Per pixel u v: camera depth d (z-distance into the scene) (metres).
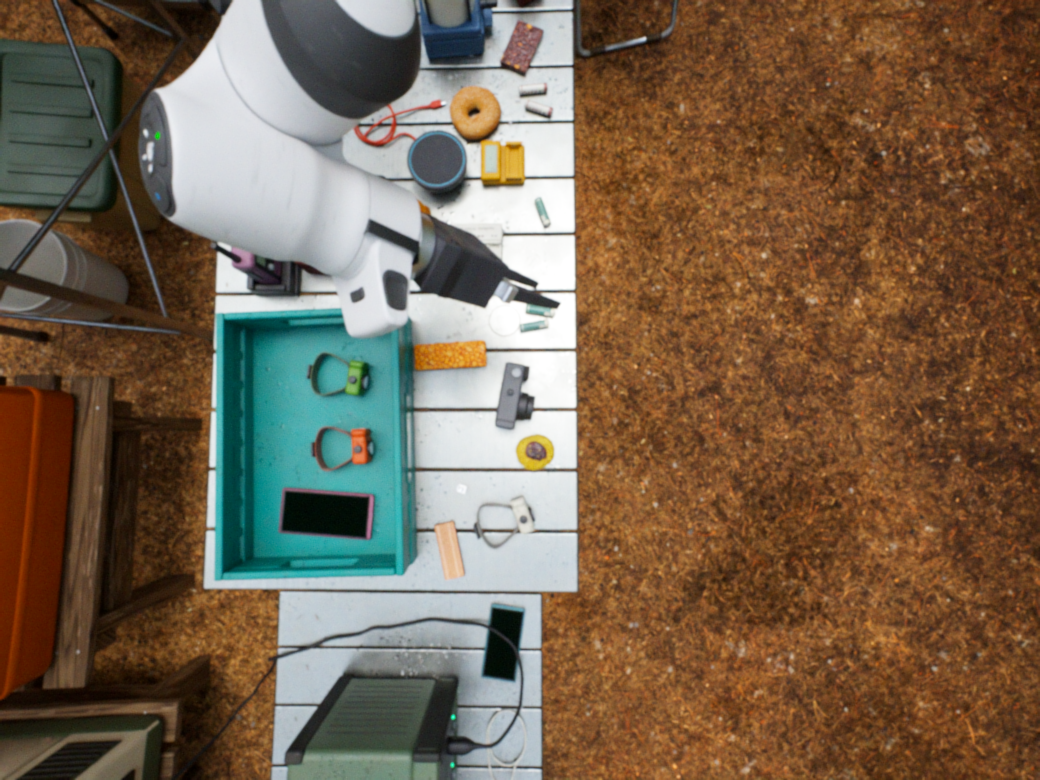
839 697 1.475
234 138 0.318
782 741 1.471
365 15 0.290
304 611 1.083
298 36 0.286
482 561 0.834
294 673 1.075
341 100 0.320
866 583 1.493
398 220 0.398
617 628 1.503
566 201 0.870
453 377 0.855
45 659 1.142
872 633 1.484
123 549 1.296
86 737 1.176
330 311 0.767
